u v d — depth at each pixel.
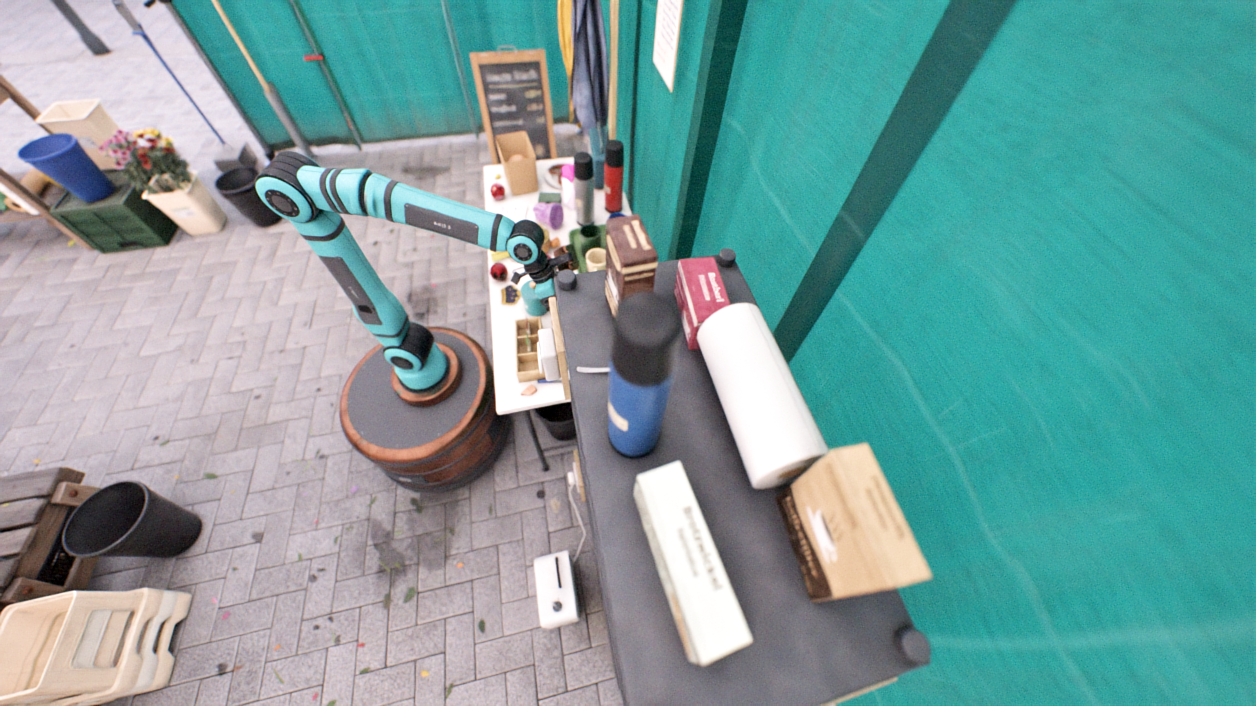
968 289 0.552
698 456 0.595
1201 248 0.340
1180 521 0.366
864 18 0.607
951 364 0.590
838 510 0.424
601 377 0.658
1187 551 0.365
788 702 0.446
